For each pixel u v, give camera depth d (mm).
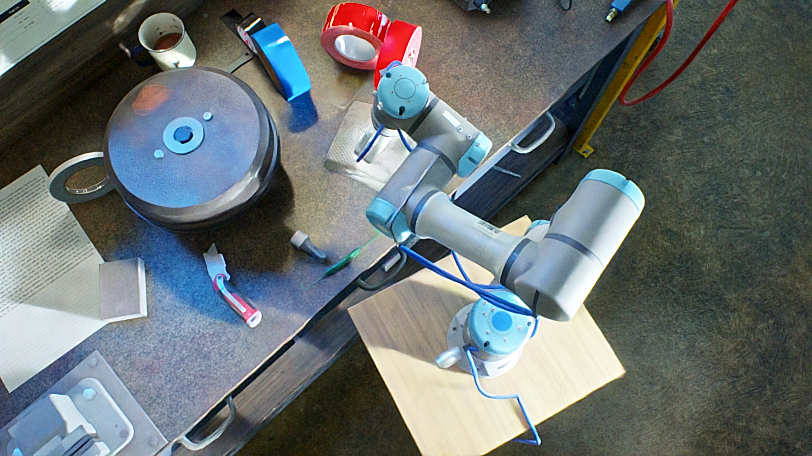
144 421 994
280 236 1093
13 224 1104
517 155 1940
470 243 711
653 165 2098
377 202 755
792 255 1998
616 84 1710
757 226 2029
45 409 932
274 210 1107
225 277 1052
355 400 1875
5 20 960
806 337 1918
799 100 2167
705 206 2052
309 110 1167
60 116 1169
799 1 2292
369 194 1115
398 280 1823
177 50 1137
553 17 1224
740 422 1844
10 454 968
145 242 1092
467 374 1044
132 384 1018
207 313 1052
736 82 2191
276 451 1833
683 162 2100
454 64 1194
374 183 1119
